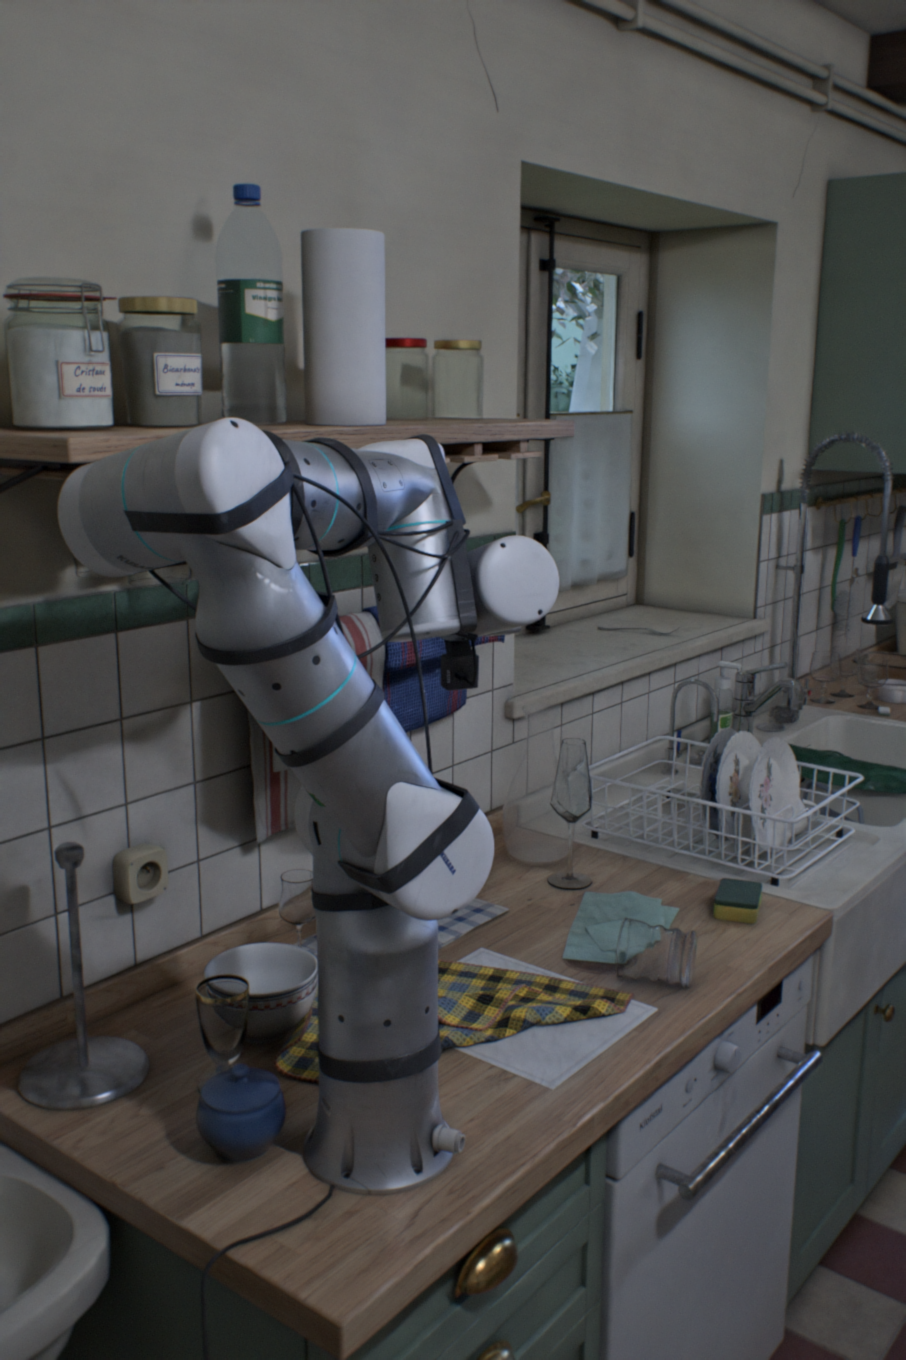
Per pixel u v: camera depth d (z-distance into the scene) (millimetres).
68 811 1516
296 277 1691
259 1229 1202
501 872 2078
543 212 2658
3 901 1463
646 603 3190
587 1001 1611
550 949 1797
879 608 2908
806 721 3028
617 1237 1555
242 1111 1276
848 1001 2050
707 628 2893
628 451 2999
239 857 1756
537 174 2178
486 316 2029
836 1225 2312
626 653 2619
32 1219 1332
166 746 1622
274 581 1003
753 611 3014
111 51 1421
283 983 1594
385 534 1248
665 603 3156
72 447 1155
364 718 1070
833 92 2931
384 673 1889
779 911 1932
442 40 1851
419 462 1322
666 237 2977
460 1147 1291
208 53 1526
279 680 1029
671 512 3099
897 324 2936
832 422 3072
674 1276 1716
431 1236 1193
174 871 1665
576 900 1968
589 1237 1521
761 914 1921
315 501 1152
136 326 1501
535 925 1876
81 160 1411
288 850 1833
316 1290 1122
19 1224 1343
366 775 1089
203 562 990
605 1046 1534
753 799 2104
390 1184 1255
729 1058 1692
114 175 1447
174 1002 1638
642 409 3088
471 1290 1295
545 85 2062
